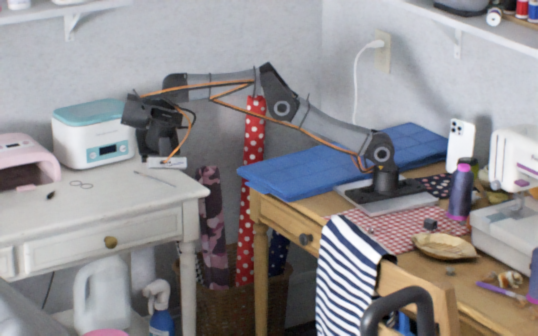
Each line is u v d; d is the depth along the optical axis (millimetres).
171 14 3828
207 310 4028
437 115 3720
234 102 4030
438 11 3311
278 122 3285
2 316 2648
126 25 3765
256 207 3587
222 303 3856
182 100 3258
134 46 3798
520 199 3086
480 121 3571
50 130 3743
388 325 2812
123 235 3381
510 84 3443
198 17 3876
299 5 4044
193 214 3480
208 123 4006
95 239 3343
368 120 4002
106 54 3760
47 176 3519
